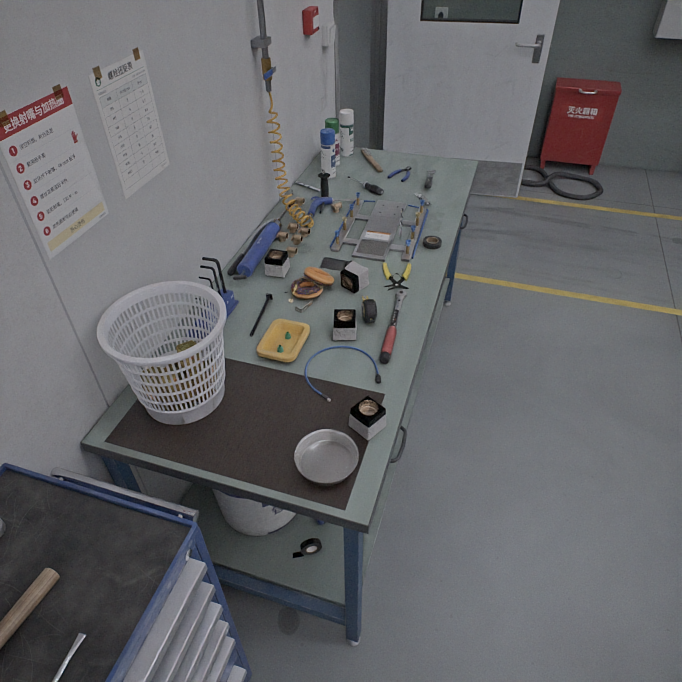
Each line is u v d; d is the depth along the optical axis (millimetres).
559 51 3923
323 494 1246
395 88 3635
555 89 3977
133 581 967
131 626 911
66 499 1094
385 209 2200
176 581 997
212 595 1086
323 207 2243
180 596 977
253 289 1835
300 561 1775
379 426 1358
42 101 1087
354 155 2616
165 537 1028
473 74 3471
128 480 1533
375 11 3422
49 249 1175
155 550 1009
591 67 3924
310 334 1658
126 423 1414
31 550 1015
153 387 1284
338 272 1898
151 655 906
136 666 895
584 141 4043
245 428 1393
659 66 3793
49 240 1171
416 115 3718
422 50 3449
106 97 1251
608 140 4193
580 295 3082
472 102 3581
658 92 3892
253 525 1789
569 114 3959
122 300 1363
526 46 3247
